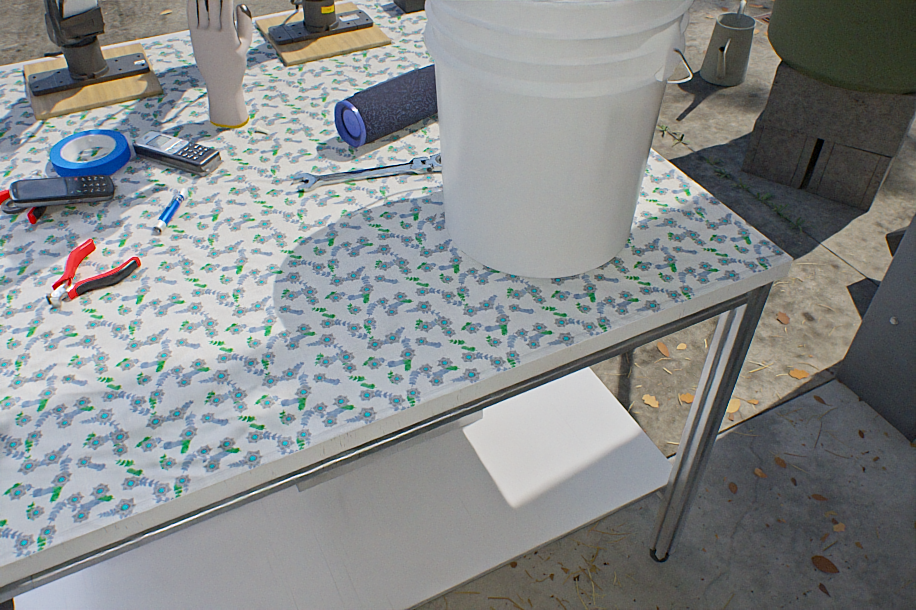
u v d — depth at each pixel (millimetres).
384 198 1144
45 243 1068
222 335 937
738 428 1820
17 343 928
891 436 1803
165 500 770
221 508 830
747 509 1662
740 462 1750
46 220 1106
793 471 1733
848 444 1786
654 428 1821
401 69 1444
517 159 886
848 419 1839
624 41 789
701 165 2634
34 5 3629
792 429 1818
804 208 2454
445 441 1508
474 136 898
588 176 901
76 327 948
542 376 962
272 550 1339
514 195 923
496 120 863
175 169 1201
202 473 793
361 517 1386
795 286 2184
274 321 955
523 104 835
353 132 1233
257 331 942
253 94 1375
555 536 1358
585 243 977
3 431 832
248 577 1303
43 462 803
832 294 2160
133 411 852
